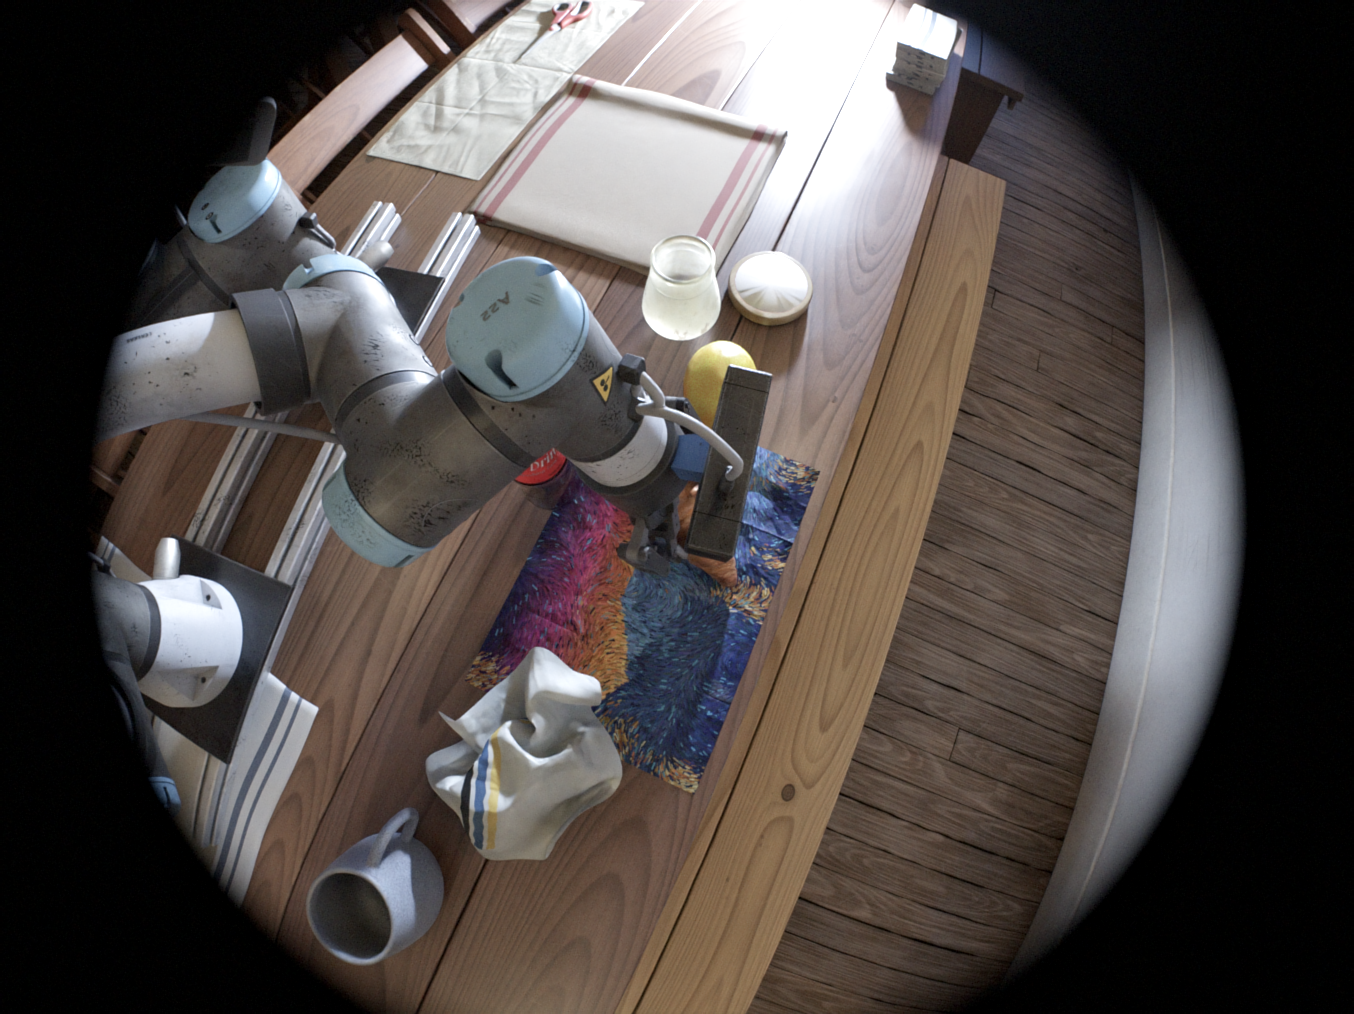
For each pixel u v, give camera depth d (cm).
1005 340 145.0
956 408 88.5
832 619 78.3
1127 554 125.8
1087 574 124.5
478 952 39.8
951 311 94.6
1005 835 107.1
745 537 50.3
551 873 41.9
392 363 24.5
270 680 46.4
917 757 113.0
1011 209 161.2
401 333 26.3
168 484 52.7
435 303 57.5
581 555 49.9
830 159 65.3
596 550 50.0
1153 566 114.8
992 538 127.6
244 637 44.1
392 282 55.4
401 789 43.8
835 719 74.1
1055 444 135.2
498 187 63.1
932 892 104.1
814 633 77.7
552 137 65.9
